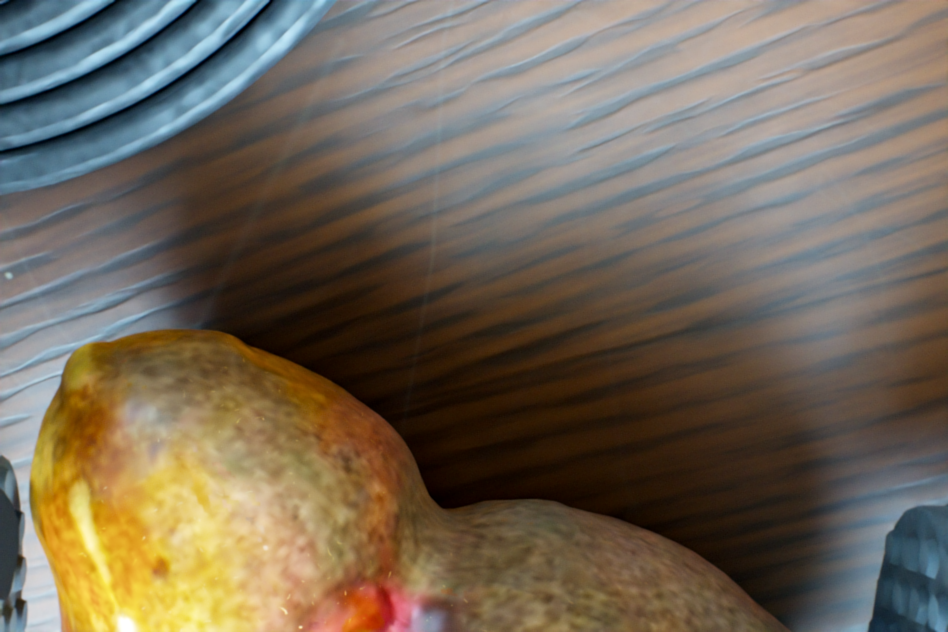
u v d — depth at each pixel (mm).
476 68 139
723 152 141
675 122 140
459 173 144
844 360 149
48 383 158
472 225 146
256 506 131
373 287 150
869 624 150
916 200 141
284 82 141
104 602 133
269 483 132
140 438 132
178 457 131
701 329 149
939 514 138
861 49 135
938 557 135
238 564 130
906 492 156
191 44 130
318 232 148
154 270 151
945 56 135
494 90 140
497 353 152
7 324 155
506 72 139
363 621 133
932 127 138
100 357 137
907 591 142
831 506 157
